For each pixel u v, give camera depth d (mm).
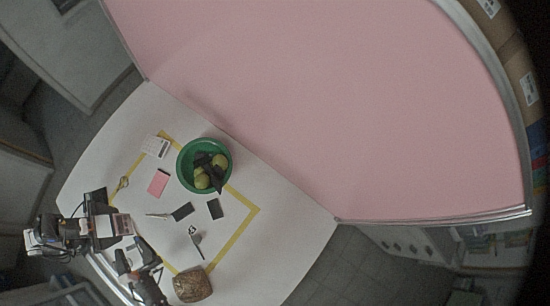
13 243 975
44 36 697
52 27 715
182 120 873
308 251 708
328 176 511
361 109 246
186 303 642
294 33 219
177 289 599
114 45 1505
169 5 304
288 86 332
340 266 1376
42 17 550
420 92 138
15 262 995
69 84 1292
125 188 781
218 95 571
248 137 705
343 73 220
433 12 54
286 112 410
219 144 756
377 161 303
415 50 107
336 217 729
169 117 879
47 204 1493
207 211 759
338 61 209
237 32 287
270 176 799
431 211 240
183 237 728
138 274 337
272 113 455
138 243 386
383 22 114
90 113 1789
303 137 445
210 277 681
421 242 706
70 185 778
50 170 1542
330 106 296
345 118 290
